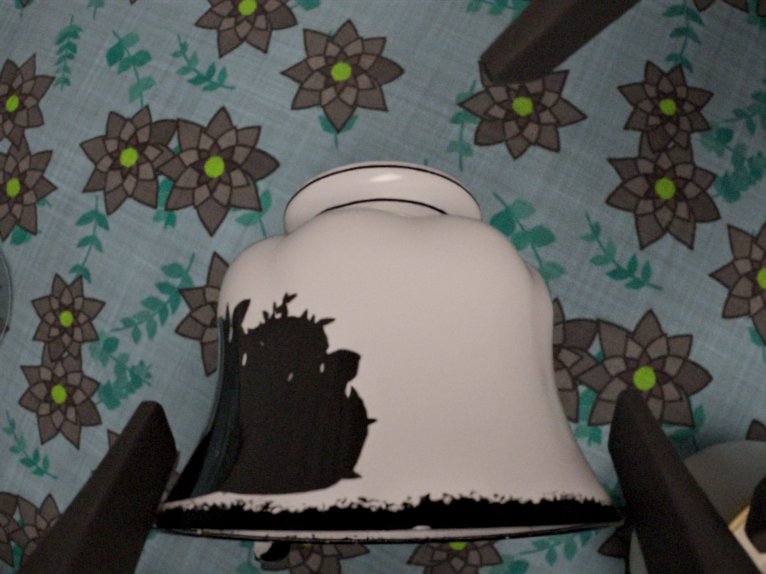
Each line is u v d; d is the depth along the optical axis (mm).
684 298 233
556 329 239
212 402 101
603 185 240
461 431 79
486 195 246
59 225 271
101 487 85
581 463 89
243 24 264
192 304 260
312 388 84
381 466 73
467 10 251
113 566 83
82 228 269
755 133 232
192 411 257
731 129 234
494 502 71
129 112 269
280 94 260
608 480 233
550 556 234
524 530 131
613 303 237
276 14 262
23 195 275
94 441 263
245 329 99
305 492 71
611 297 237
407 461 74
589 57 243
